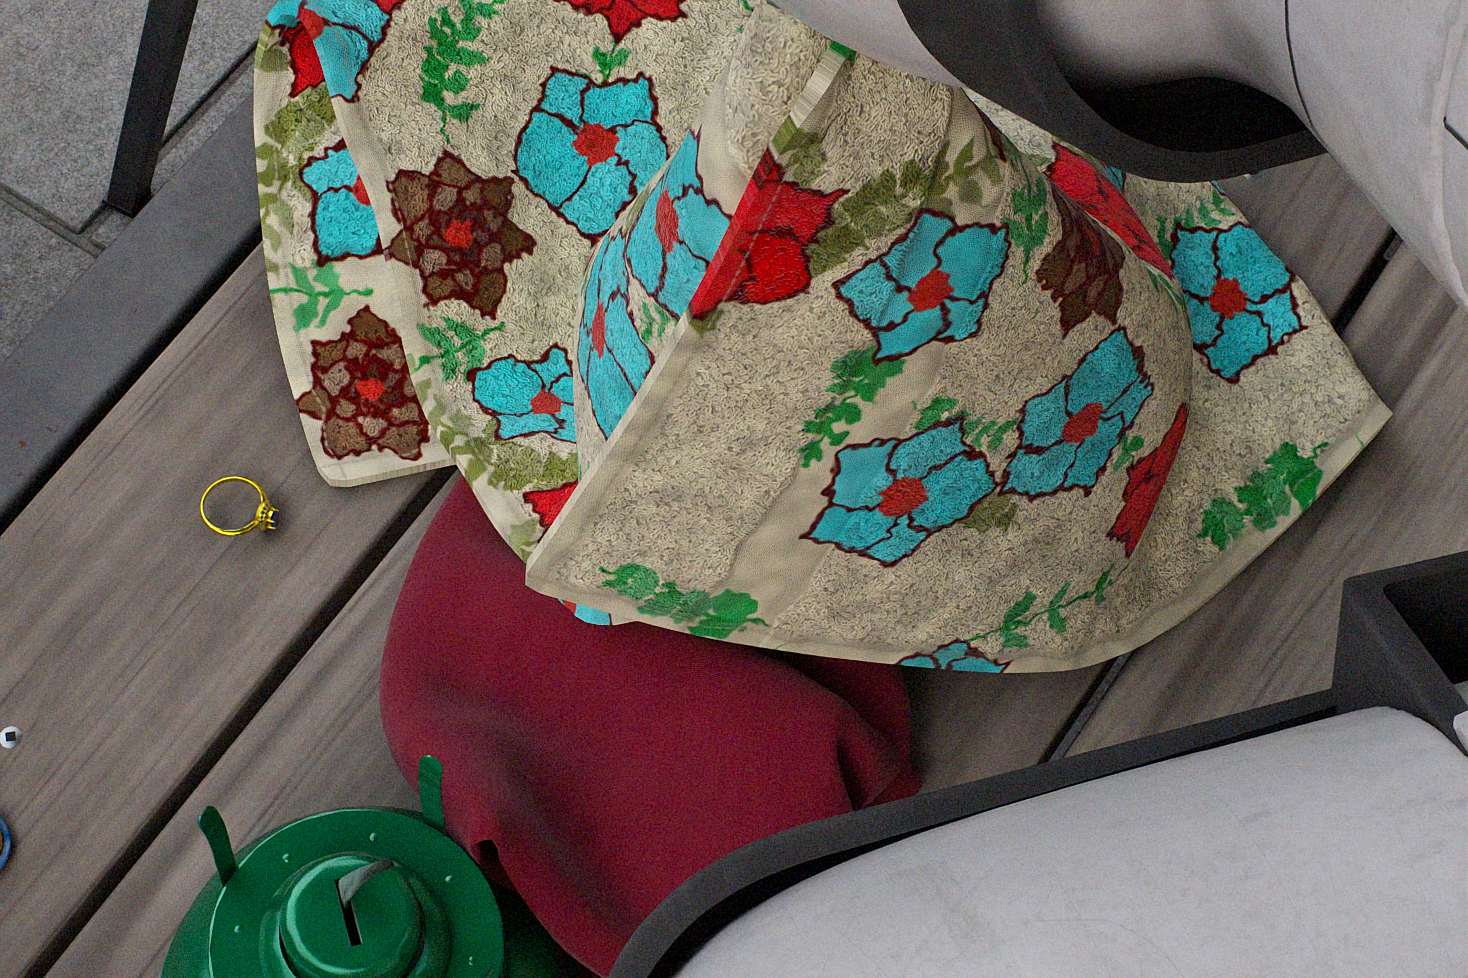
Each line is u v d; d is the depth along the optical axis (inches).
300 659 32.52
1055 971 10.00
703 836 29.32
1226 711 32.12
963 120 25.34
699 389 26.68
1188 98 13.71
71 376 33.51
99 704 31.60
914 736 31.82
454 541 31.73
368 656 32.03
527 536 31.39
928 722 31.91
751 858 11.26
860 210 25.36
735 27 34.93
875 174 25.14
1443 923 10.02
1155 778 10.94
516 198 33.56
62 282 68.53
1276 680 32.32
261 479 32.98
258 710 32.20
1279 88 12.07
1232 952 9.98
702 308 25.82
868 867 10.88
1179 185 34.24
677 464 27.45
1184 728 11.73
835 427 27.41
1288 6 11.33
